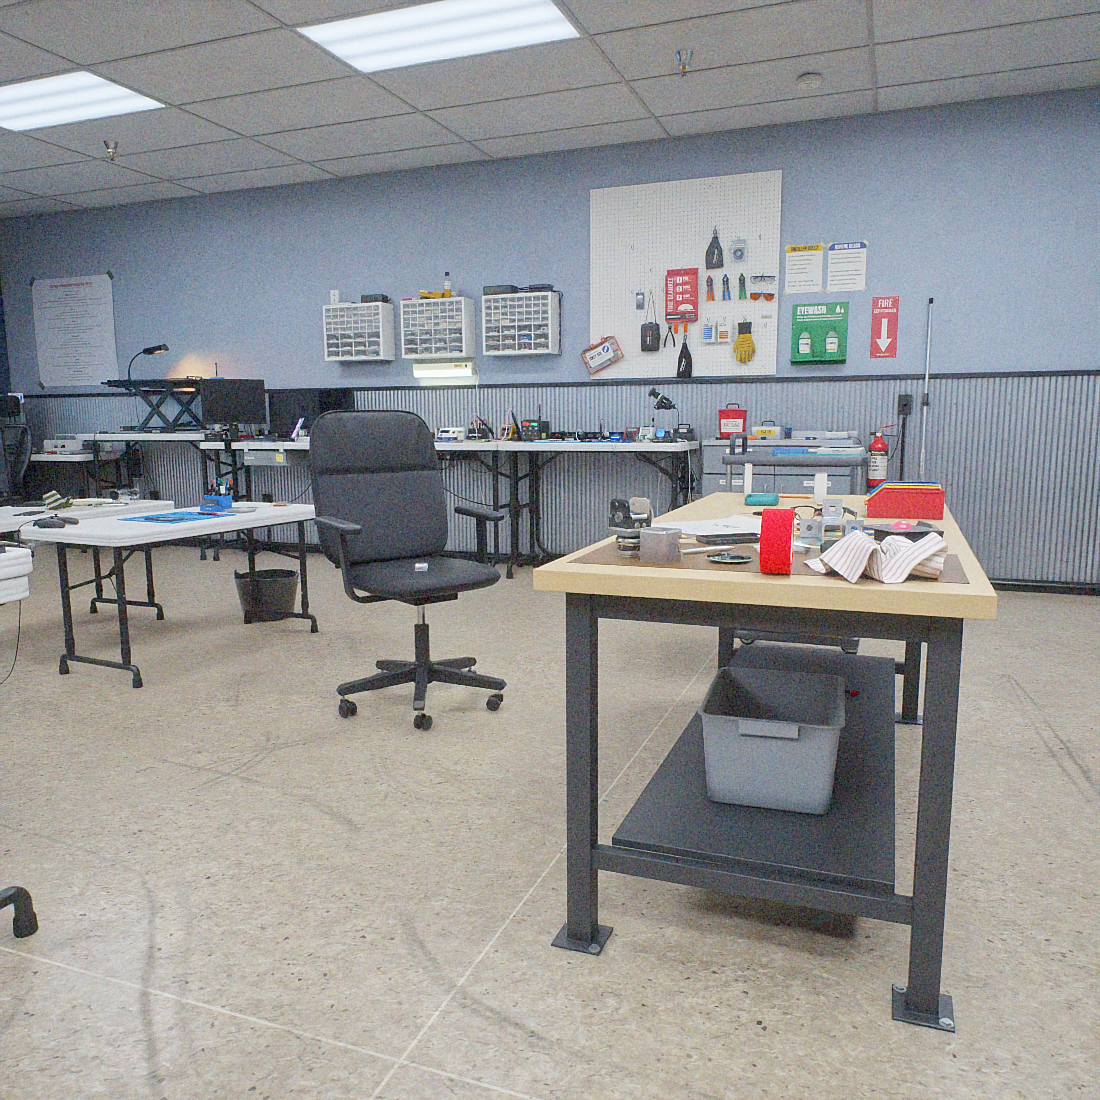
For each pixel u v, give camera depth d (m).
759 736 1.847
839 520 1.946
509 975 1.679
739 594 1.501
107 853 2.167
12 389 8.020
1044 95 4.927
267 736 2.964
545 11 3.894
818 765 1.821
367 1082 1.411
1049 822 2.292
